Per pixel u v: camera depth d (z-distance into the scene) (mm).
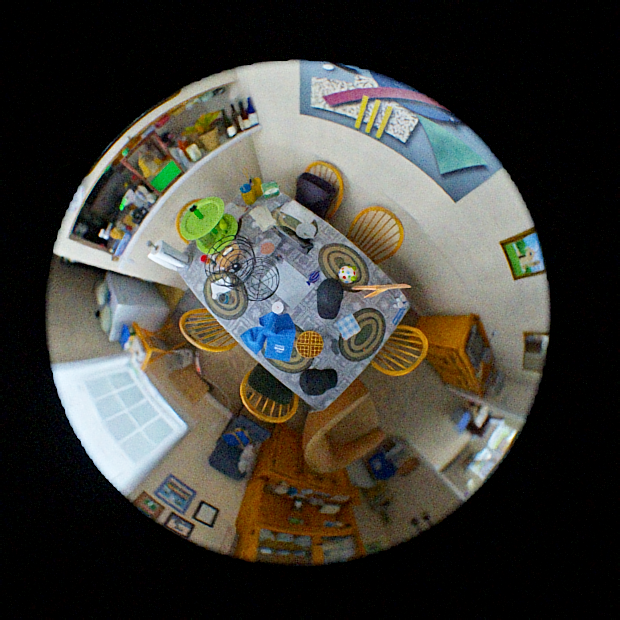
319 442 961
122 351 931
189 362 1600
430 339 1265
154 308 1339
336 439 1173
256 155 1018
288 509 639
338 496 764
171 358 1579
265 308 903
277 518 495
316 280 900
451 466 1407
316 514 636
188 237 666
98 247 384
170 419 965
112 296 810
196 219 682
